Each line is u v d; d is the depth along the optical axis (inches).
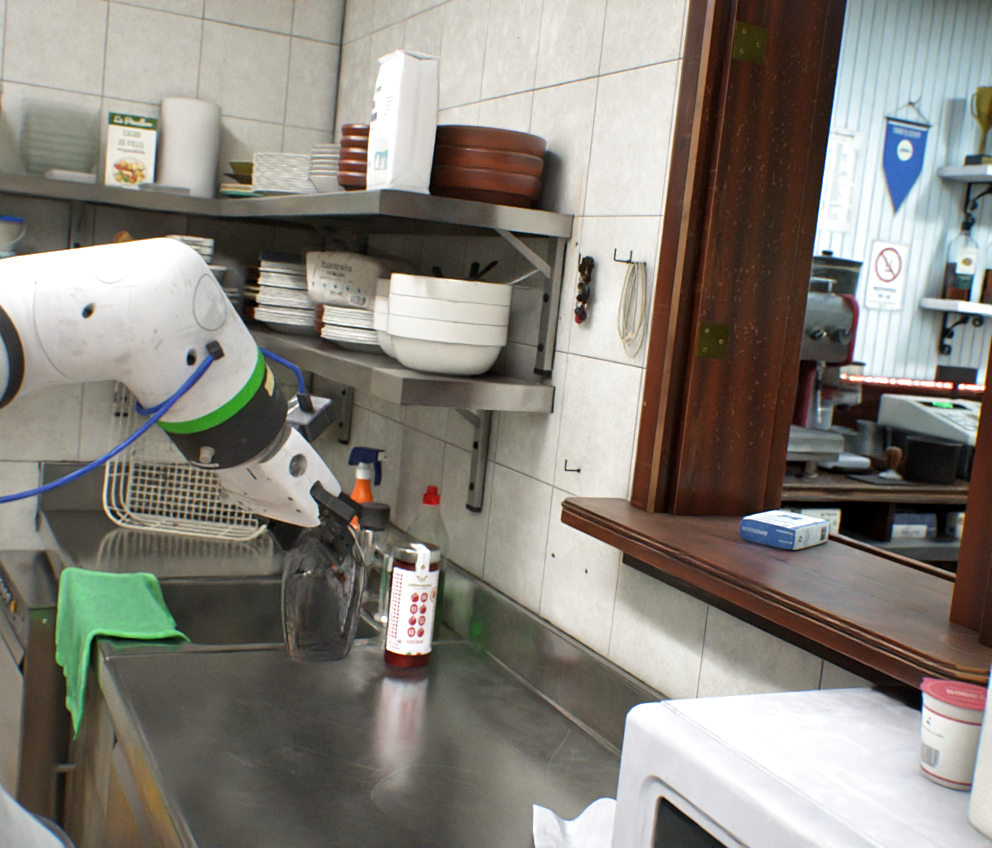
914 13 139.49
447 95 87.66
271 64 107.87
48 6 99.18
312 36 109.12
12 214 100.27
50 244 101.91
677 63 61.13
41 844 27.50
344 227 100.75
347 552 43.93
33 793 88.87
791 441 113.11
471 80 83.94
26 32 98.74
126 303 33.95
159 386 35.64
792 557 53.00
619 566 63.90
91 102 101.71
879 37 137.74
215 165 102.81
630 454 63.41
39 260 35.96
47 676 88.11
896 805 32.72
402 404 66.99
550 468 71.19
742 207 59.40
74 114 101.26
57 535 95.49
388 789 55.05
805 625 44.81
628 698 61.34
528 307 74.64
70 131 96.77
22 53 98.84
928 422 134.02
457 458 83.20
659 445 60.00
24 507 104.09
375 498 97.24
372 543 83.63
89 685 79.05
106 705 72.45
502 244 78.36
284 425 40.30
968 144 146.15
